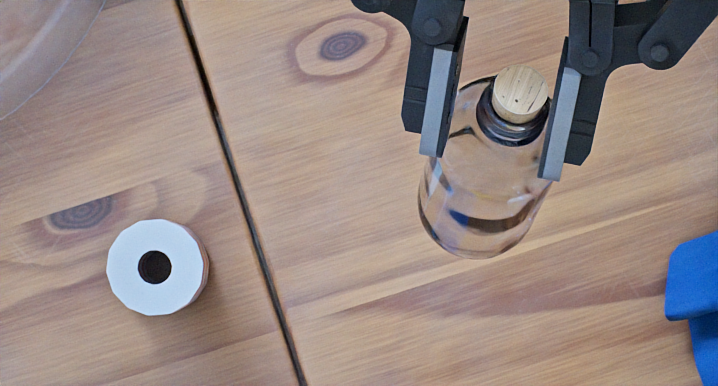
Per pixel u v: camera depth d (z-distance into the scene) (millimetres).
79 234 797
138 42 800
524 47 802
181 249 762
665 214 800
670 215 800
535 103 474
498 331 797
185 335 795
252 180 798
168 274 796
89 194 798
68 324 795
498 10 802
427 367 796
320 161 799
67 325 795
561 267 798
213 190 798
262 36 801
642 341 797
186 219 797
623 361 797
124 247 762
